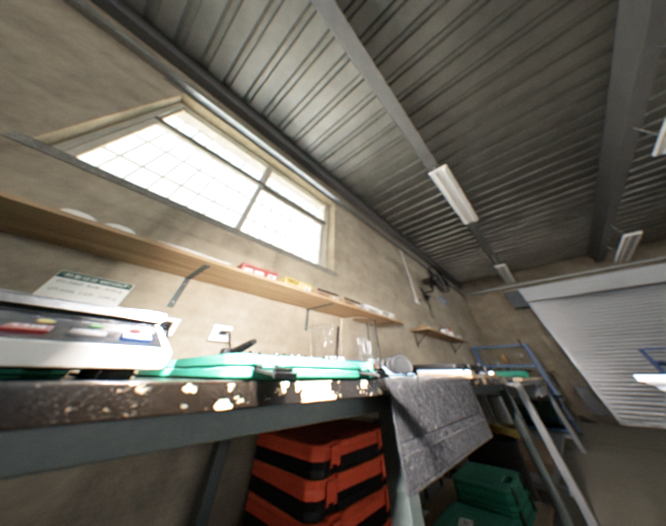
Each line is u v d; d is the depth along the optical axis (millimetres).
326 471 604
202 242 1119
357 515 605
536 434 2190
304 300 1247
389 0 1560
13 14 1030
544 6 1579
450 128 2363
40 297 247
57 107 954
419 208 3499
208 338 882
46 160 826
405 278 3193
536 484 1207
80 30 1268
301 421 293
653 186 3057
